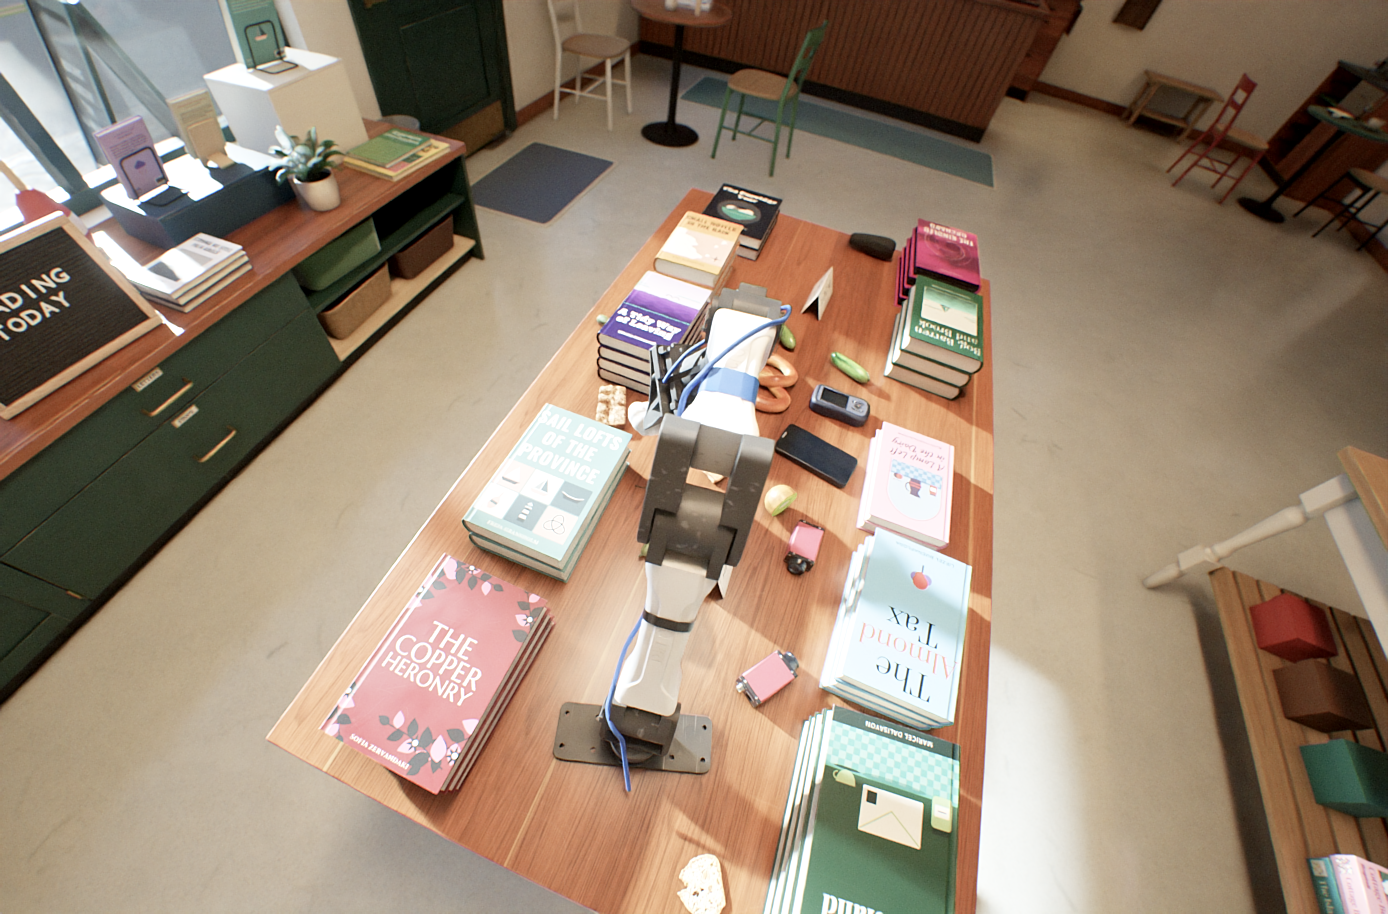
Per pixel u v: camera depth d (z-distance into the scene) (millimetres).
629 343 907
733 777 640
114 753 1164
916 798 536
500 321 2182
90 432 1152
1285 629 1340
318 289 1721
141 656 1296
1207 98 4514
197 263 1314
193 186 1426
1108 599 1693
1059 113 4821
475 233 2300
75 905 996
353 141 1827
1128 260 3148
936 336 1015
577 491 762
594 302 2310
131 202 1356
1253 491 2067
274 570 1474
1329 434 2358
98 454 1184
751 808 621
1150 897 1198
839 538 859
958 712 711
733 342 481
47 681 1232
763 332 511
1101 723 1447
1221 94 4608
